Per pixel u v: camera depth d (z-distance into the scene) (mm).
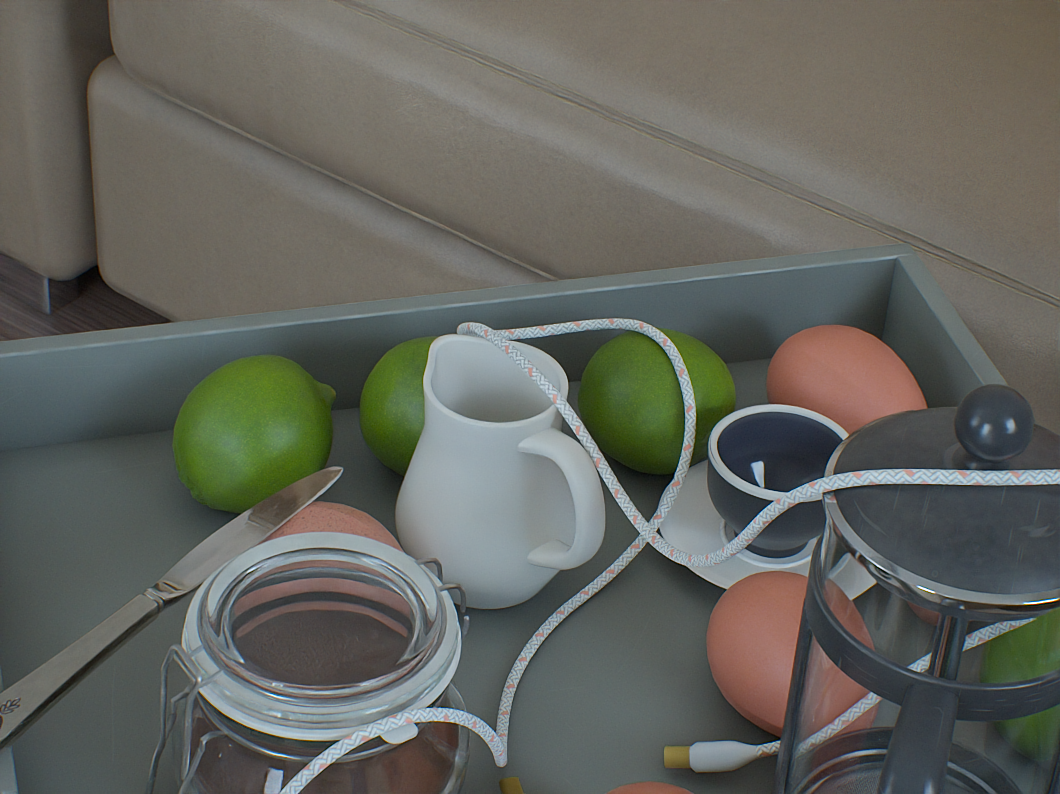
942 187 1339
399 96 1489
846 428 1048
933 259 1326
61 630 972
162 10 1591
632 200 1411
